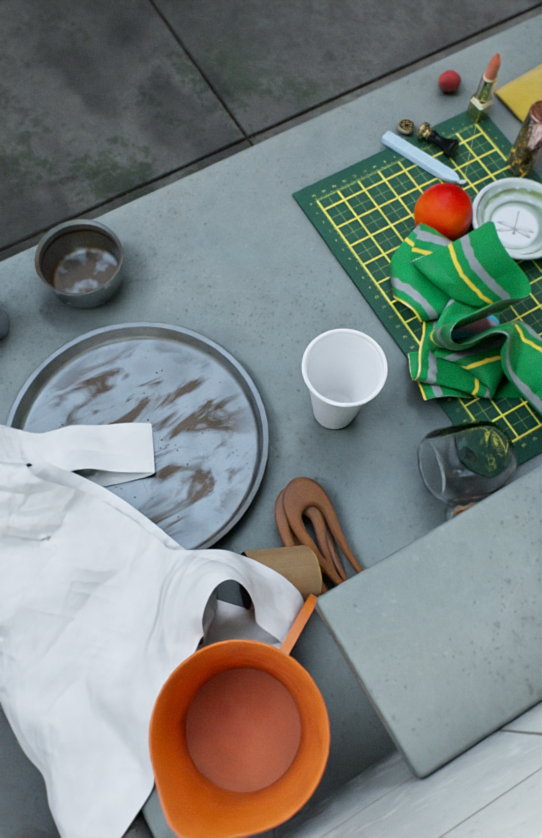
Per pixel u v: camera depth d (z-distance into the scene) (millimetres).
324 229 757
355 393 679
